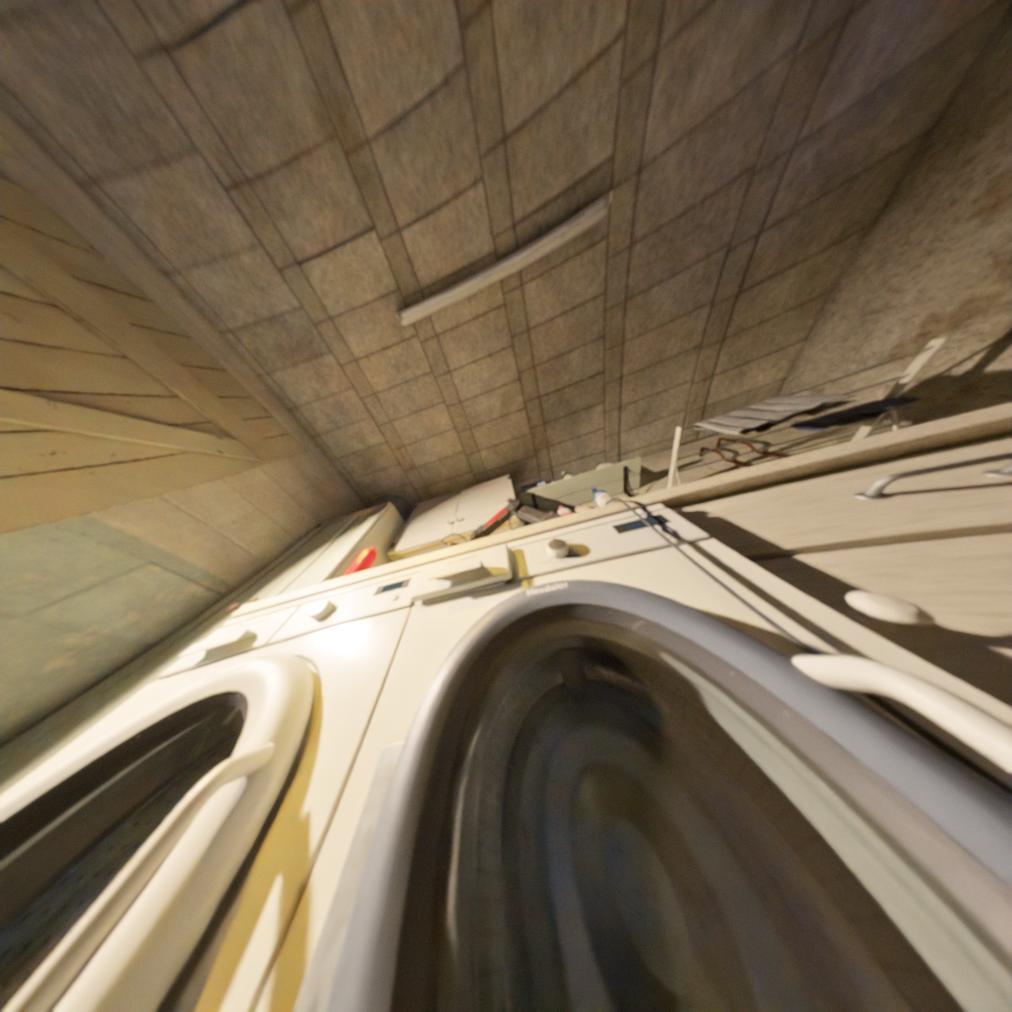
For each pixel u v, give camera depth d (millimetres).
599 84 1117
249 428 1288
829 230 1369
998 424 449
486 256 1295
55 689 830
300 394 1622
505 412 1704
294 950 226
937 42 1192
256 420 1357
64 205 1206
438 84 1101
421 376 1568
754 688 218
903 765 180
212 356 1311
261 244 1294
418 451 1848
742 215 1304
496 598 417
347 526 1399
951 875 169
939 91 1240
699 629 251
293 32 1077
